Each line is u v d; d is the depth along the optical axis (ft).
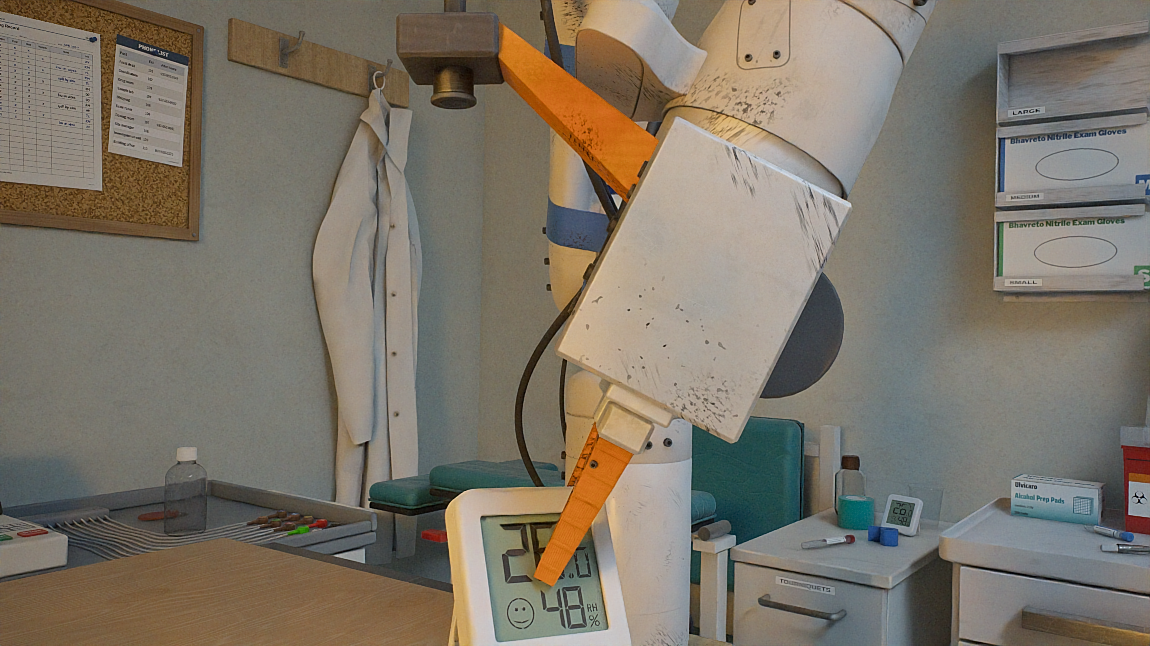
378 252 6.899
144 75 5.616
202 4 5.952
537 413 7.723
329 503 5.118
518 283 7.870
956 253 5.755
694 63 1.055
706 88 1.034
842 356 6.177
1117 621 3.874
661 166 0.943
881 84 1.040
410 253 6.991
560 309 2.191
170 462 5.818
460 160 7.893
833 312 1.023
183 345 5.878
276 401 6.441
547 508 1.079
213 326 6.045
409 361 6.908
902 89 5.970
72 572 2.967
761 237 0.940
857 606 4.378
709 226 0.941
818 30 1.005
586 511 0.995
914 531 5.086
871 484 6.047
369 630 2.470
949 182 5.787
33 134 5.112
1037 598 4.056
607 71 1.090
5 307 5.039
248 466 6.269
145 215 5.635
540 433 7.700
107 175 5.446
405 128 7.041
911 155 5.929
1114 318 5.240
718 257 0.939
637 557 2.054
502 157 8.001
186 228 5.835
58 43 5.212
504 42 1.078
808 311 1.023
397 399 6.846
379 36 7.150
